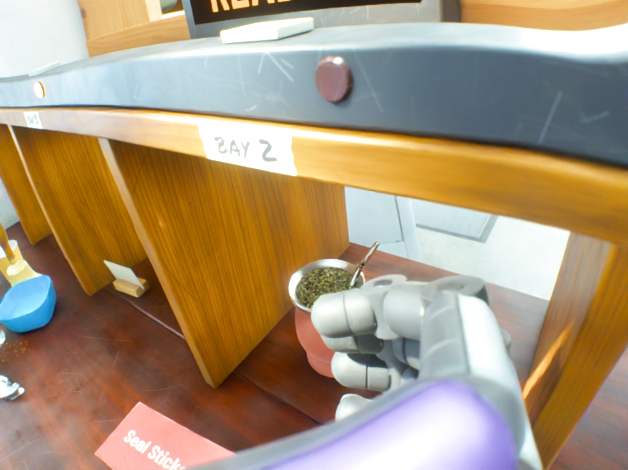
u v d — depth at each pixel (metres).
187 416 0.397
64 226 0.535
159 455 0.261
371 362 0.213
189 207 0.334
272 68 0.145
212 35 0.461
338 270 0.406
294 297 0.377
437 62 0.108
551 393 0.143
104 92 0.231
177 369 0.453
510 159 0.106
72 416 0.400
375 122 0.130
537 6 0.291
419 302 0.144
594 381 0.127
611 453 0.301
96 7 0.821
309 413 0.385
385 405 0.074
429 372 0.095
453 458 0.061
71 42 0.890
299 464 0.063
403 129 0.126
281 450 0.068
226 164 0.358
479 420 0.067
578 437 0.310
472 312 0.116
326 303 0.173
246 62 0.151
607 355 0.118
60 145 0.503
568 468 0.292
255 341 0.462
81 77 0.242
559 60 0.087
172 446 0.268
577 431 0.314
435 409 0.069
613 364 0.119
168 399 0.418
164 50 0.194
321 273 0.403
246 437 0.370
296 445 0.069
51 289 0.560
